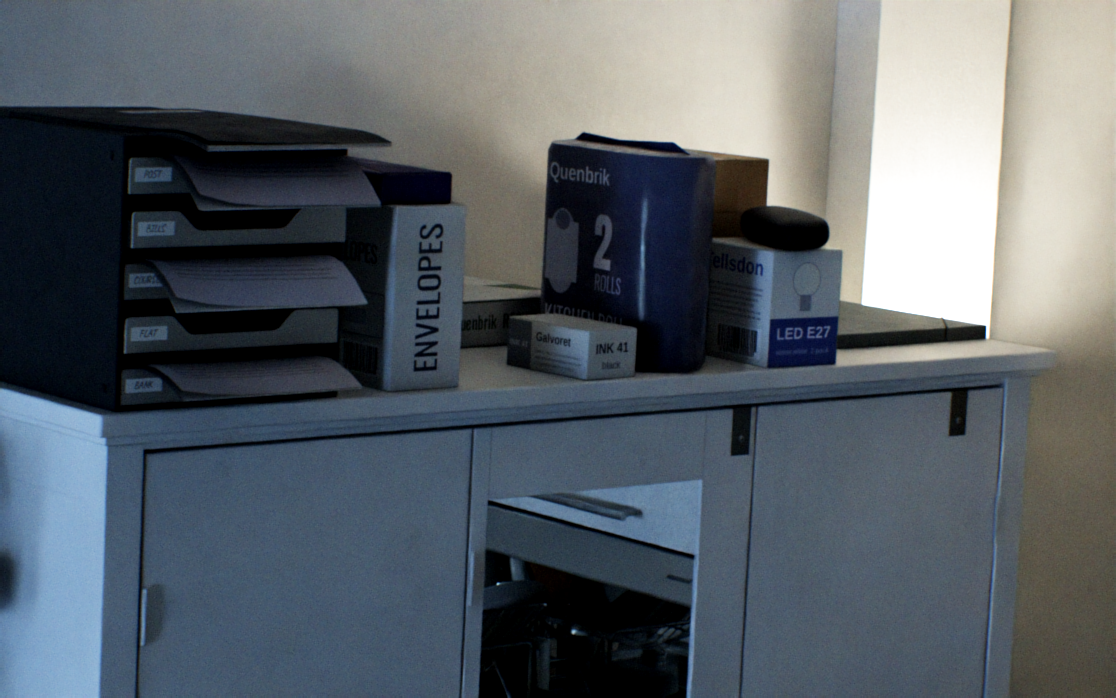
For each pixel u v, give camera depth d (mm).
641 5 4209
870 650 3814
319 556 3292
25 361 3221
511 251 4127
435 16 4003
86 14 3693
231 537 3220
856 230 4420
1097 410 4874
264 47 3851
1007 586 3947
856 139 4412
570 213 3624
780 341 3640
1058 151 4746
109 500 3123
